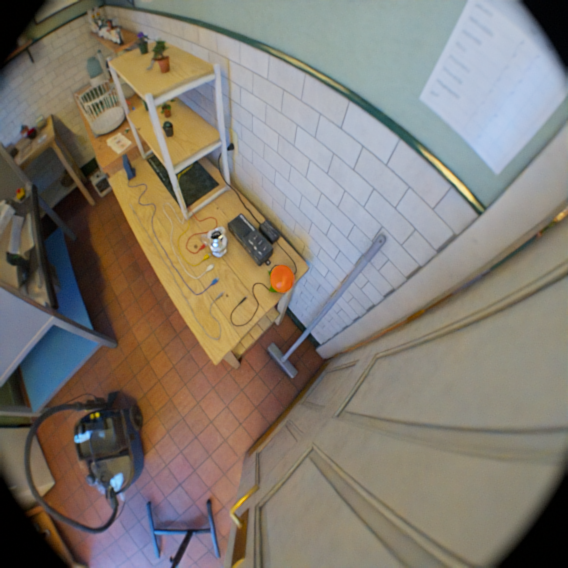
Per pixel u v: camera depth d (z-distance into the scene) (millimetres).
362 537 225
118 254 1843
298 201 876
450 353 392
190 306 877
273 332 1757
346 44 391
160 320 1675
